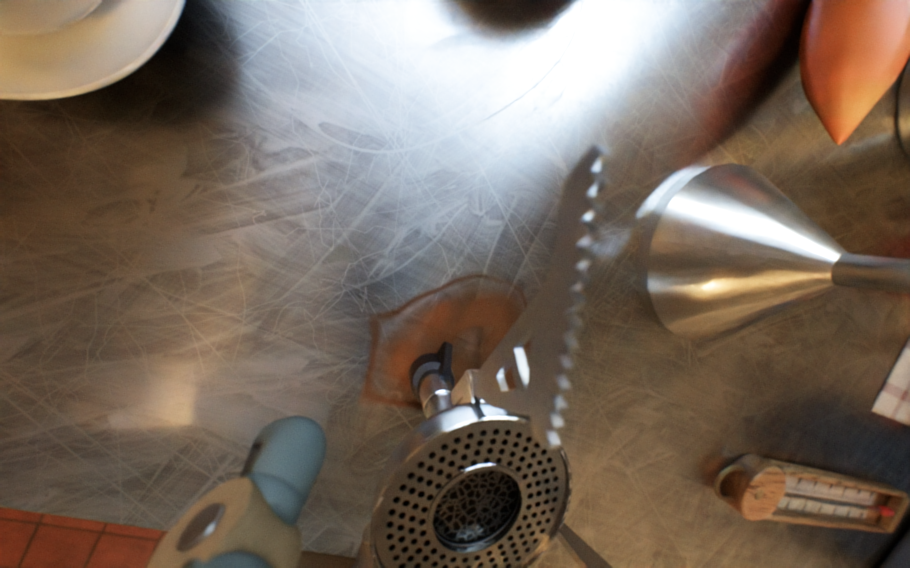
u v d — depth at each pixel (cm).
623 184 16.6
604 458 19.6
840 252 13.4
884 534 31.7
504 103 14.2
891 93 20.9
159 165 11.3
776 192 16.0
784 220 14.6
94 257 11.3
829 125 15.4
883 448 28.7
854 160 21.1
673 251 16.2
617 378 18.8
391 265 14.1
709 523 23.6
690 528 23.1
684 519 22.7
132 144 11.0
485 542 8.4
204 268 12.2
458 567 8.3
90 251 11.2
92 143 10.7
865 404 26.6
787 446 24.6
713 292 15.8
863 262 12.5
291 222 12.8
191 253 12.0
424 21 12.8
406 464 7.1
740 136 18.1
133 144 11.0
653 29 15.5
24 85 8.6
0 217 10.4
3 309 10.9
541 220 15.7
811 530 27.7
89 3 8.2
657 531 22.2
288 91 12.0
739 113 17.8
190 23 10.9
